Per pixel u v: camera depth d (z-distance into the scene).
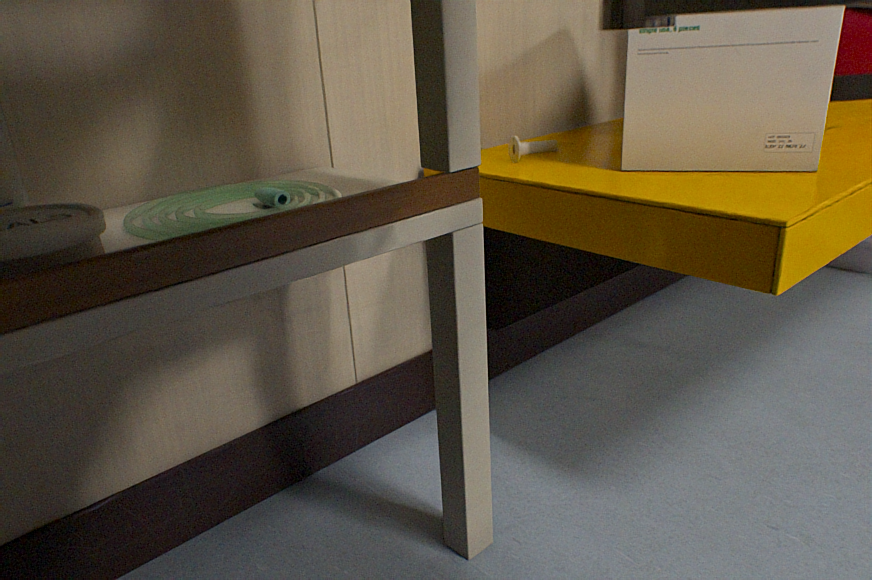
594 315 0.963
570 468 0.670
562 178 0.579
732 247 0.465
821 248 0.485
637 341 0.919
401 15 0.630
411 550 0.578
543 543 0.578
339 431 0.691
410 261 0.710
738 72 0.537
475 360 0.508
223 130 0.542
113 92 0.482
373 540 0.591
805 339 0.900
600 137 0.756
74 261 0.309
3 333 0.293
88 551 0.543
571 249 0.656
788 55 0.524
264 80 0.555
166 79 0.504
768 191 0.502
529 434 0.728
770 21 0.519
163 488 0.574
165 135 0.513
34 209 0.367
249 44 0.540
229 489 0.618
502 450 0.703
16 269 0.314
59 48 0.455
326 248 0.393
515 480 0.657
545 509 0.617
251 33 0.539
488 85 0.726
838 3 0.269
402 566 0.562
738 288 1.072
